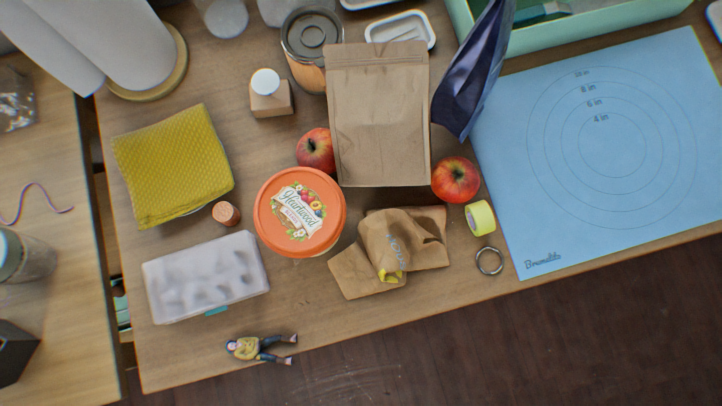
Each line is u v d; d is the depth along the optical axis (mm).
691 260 1471
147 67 691
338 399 1404
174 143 701
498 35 547
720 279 1457
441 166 658
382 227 644
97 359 705
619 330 1431
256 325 673
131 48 641
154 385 659
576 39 745
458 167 658
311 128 733
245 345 650
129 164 689
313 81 691
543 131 724
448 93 634
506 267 684
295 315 675
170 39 723
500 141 722
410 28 764
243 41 765
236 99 745
